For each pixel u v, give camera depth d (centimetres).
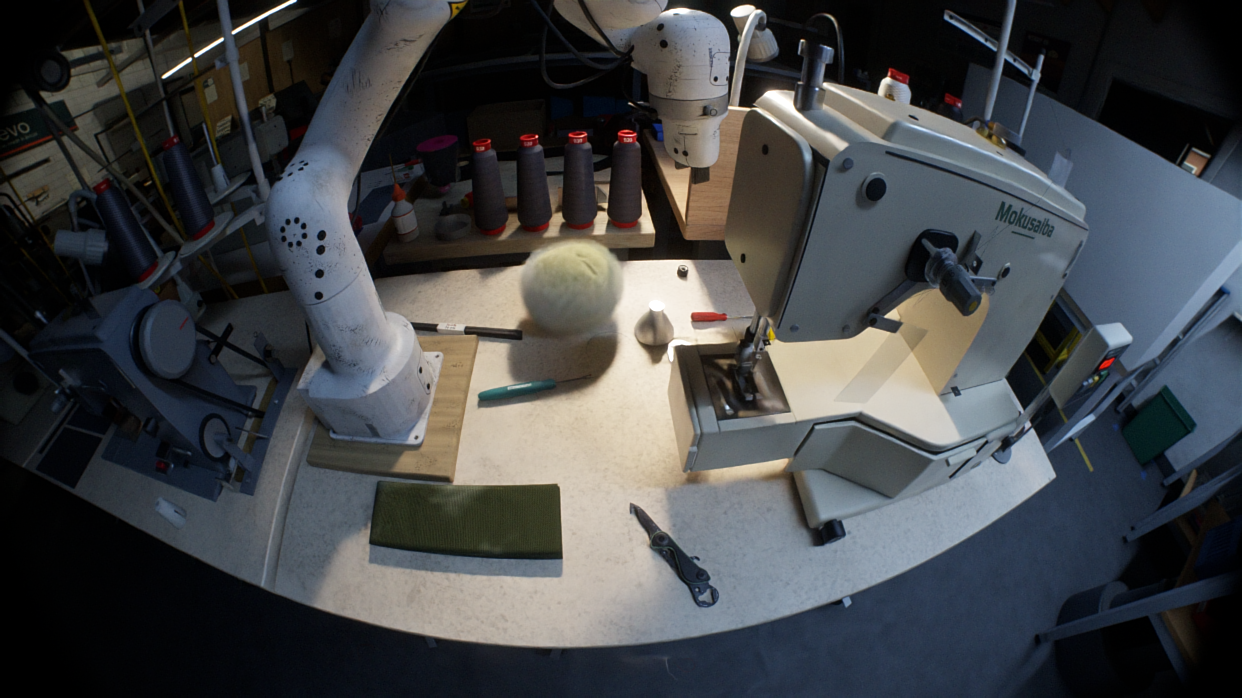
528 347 50.6
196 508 26.5
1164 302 40.8
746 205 23.2
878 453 31.0
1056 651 48.3
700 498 37.3
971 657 61.0
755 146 20.7
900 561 30.4
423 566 30.3
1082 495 89.8
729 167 58.3
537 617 28.3
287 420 39.3
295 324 51.9
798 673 72.8
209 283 58.2
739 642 81.9
